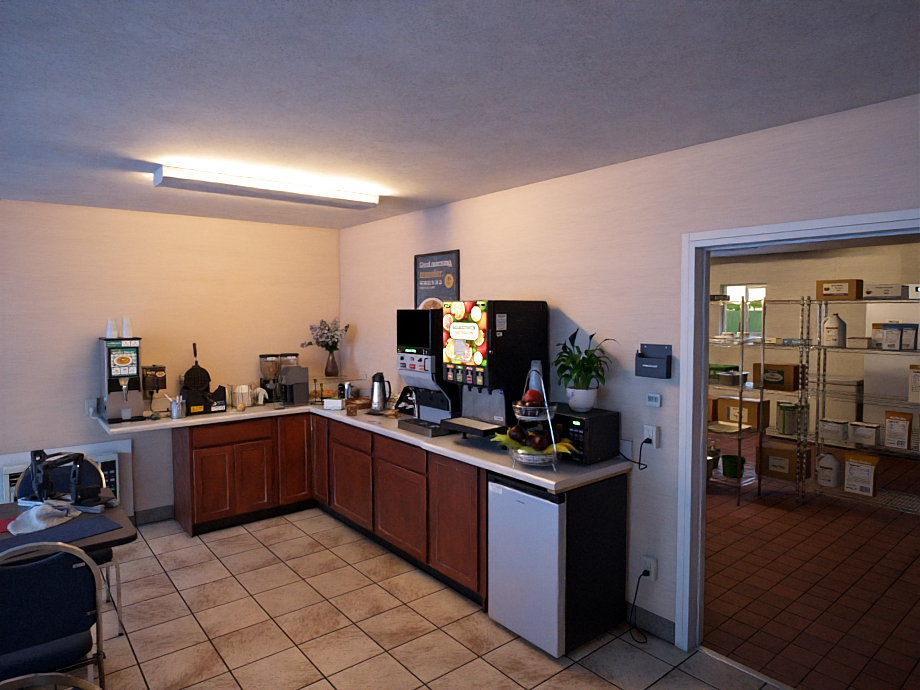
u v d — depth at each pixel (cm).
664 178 288.5
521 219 367.5
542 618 281.1
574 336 315.1
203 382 472.6
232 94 208.4
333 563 388.5
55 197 393.1
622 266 309.6
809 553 400.1
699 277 279.5
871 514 475.0
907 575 364.7
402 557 396.2
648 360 293.4
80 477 272.2
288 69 187.1
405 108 224.2
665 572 294.9
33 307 409.6
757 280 827.3
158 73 189.1
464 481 329.1
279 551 407.8
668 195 287.2
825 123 231.6
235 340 501.2
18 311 404.2
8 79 192.1
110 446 441.8
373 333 515.6
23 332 406.4
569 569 278.0
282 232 524.7
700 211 274.4
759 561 388.0
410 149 281.7
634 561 309.4
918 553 397.2
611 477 298.9
